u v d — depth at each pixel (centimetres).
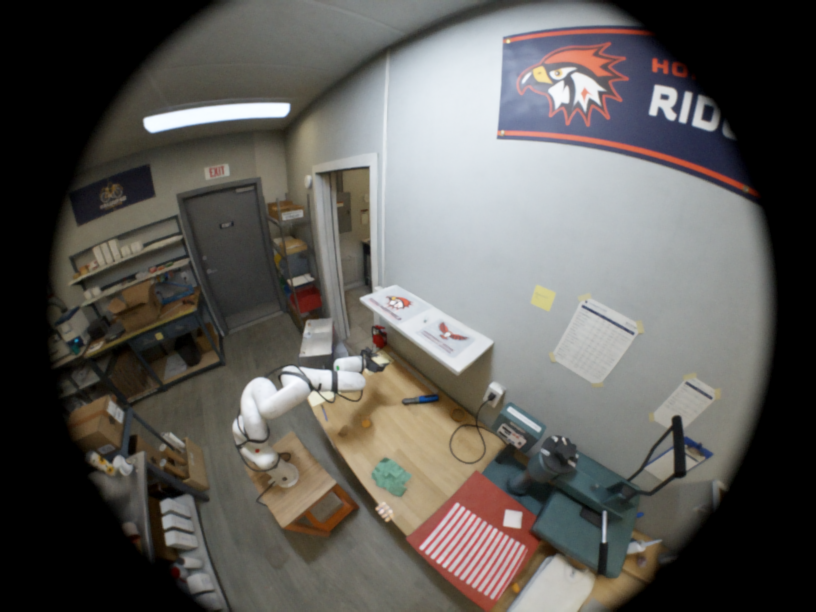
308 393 65.5
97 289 107.5
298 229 260.8
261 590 57.9
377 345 162.0
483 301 90.6
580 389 67.0
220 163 178.5
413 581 80.9
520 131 53.5
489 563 45.0
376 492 80.0
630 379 51.3
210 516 88.7
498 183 67.3
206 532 77.3
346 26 49.1
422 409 120.8
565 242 58.0
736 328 22.4
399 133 89.4
